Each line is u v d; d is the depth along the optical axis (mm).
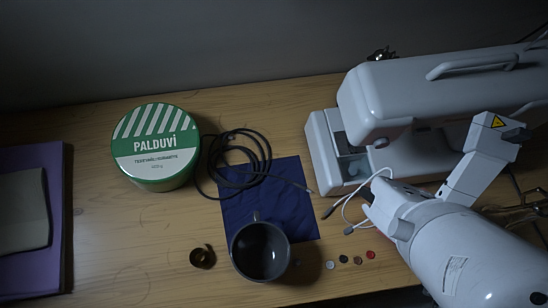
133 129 717
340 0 640
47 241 680
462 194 302
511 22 778
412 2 672
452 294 215
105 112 814
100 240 717
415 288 1423
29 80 723
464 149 294
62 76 726
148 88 811
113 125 803
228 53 736
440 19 731
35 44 633
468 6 707
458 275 215
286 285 691
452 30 772
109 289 686
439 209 288
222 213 737
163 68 751
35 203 696
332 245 718
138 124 721
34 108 818
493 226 242
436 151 696
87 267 699
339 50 780
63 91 774
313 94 835
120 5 580
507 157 279
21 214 694
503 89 518
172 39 673
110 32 633
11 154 746
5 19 574
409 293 956
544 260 190
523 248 205
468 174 293
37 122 804
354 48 781
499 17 755
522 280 184
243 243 705
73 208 739
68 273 695
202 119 810
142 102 824
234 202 745
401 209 322
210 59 746
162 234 722
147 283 690
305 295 686
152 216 735
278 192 753
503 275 190
